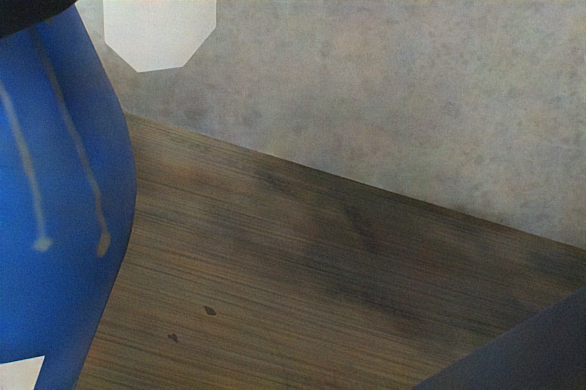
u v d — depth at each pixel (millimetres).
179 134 372
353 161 385
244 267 318
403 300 330
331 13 355
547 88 366
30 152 102
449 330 324
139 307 288
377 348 305
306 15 356
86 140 108
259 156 376
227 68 368
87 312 113
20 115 101
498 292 351
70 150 106
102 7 358
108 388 258
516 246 381
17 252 102
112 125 115
